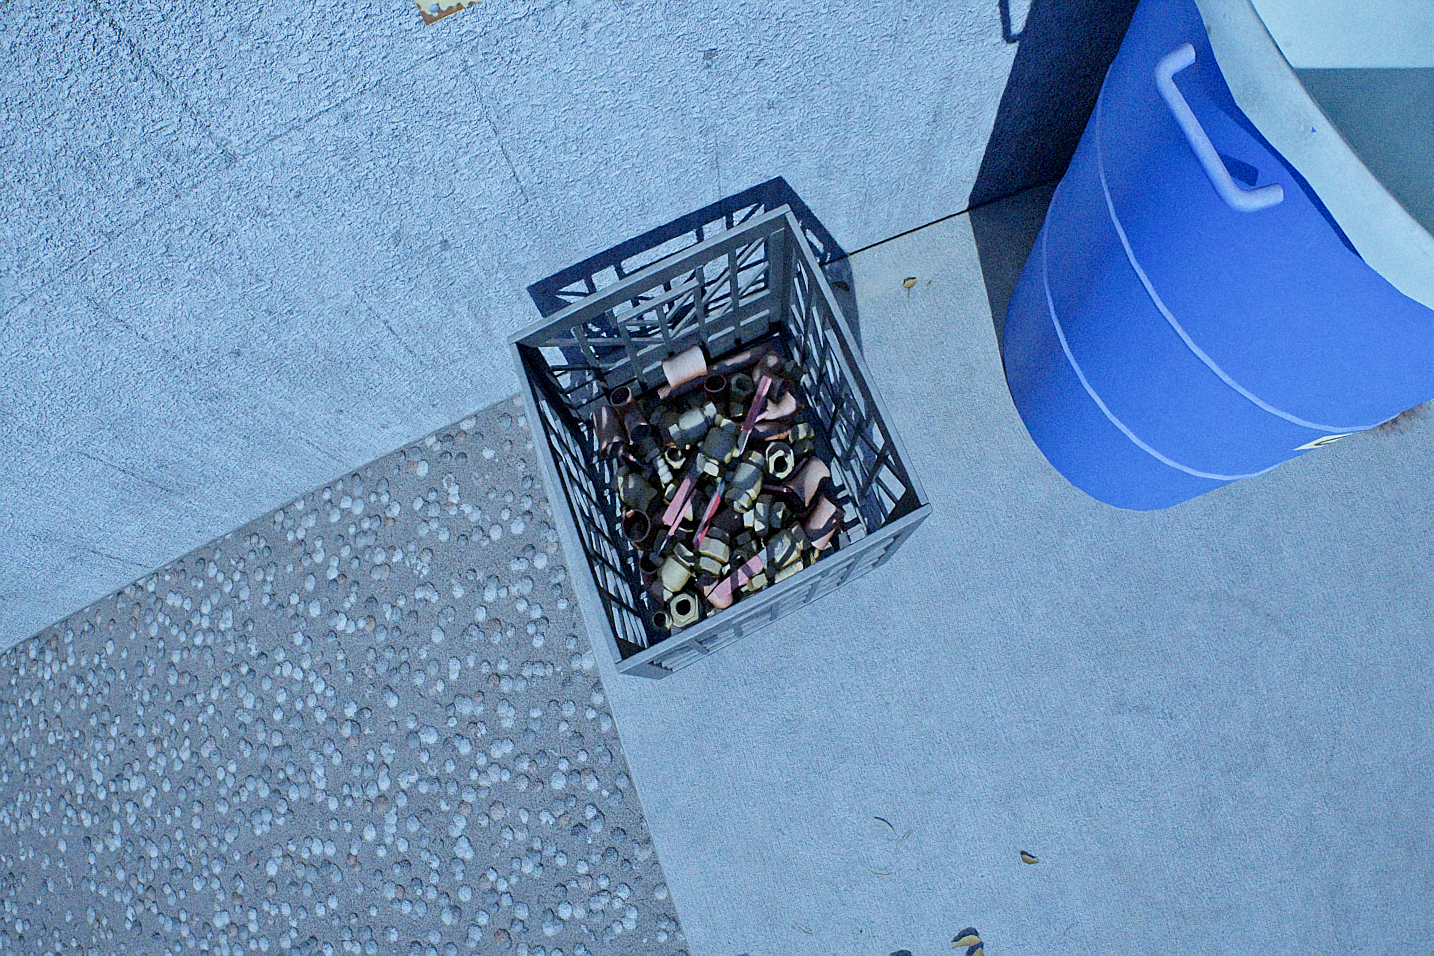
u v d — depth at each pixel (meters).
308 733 0.949
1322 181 0.369
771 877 0.876
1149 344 0.640
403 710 0.954
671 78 0.642
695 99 0.679
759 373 0.918
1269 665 0.901
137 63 0.392
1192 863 0.845
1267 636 0.911
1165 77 0.430
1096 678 0.914
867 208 0.984
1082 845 0.863
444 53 0.519
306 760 0.940
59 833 0.915
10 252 0.446
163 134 0.448
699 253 0.774
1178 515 0.959
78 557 0.870
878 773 0.901
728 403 1.008
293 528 1.022
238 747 0.946
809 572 0.686
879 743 0.910
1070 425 0.865
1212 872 0.840
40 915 0.881
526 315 0.888
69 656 0.986
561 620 0.976
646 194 0.779
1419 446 0.962
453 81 0.544
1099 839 0.863
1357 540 0.934
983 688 0.919
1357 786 0.848
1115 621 0.930
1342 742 0.866
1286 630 0.910
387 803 0.924
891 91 0.774
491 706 0.952
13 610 0.895
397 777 0.932
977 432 1.000
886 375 1.025
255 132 0.491
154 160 0.462
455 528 1.012
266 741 0.947
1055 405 0.875
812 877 0.874
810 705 0.925
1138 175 0.560
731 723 0.924
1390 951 0.784
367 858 0.906
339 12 0.444
